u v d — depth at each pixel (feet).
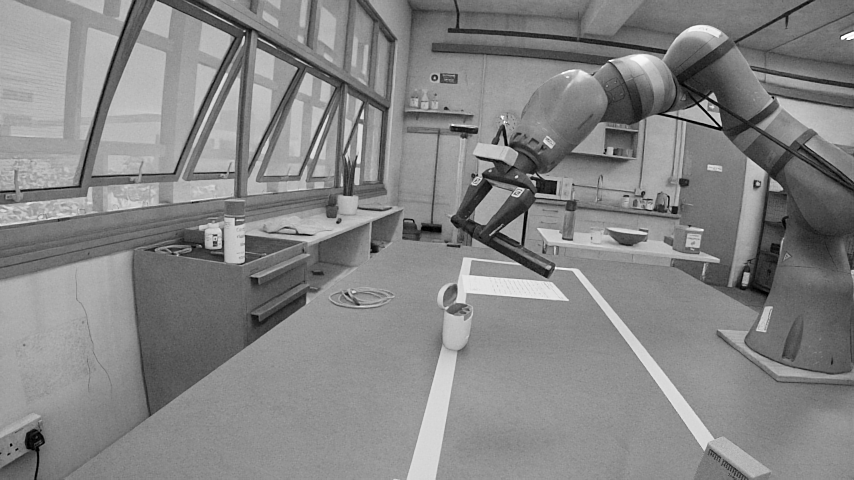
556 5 14.958
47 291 3.324
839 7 10.058
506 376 2.324
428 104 17.817
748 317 3.545
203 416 1.669
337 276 8.893
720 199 16.114
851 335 2.269
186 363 4.505
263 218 7.526
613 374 2.374
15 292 2.976
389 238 13.480
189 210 5.642
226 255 4.288
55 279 3.415
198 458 1.395
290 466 1.443
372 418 1.829
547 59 16.647
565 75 2.422
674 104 2.726
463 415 1.904
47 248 3.342
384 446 1.632
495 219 2.324
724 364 2.484
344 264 9.936
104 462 1.246
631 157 15.658
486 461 1.568
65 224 3.594
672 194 16.507
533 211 15.933
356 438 1.669
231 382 1.993
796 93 14.476
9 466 2.874
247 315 4.346
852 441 1.536
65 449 3.470
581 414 1.931
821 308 2.230
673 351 2.728
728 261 16.403
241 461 1.426
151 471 1.266
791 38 12.826
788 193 2.387
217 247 4.937
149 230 4.724
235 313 4.264
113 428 4.177
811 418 1.746
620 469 1.495
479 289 4.095
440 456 1.590
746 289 15.986
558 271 5.152
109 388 4.150
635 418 1.879
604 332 3.090
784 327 2.393
